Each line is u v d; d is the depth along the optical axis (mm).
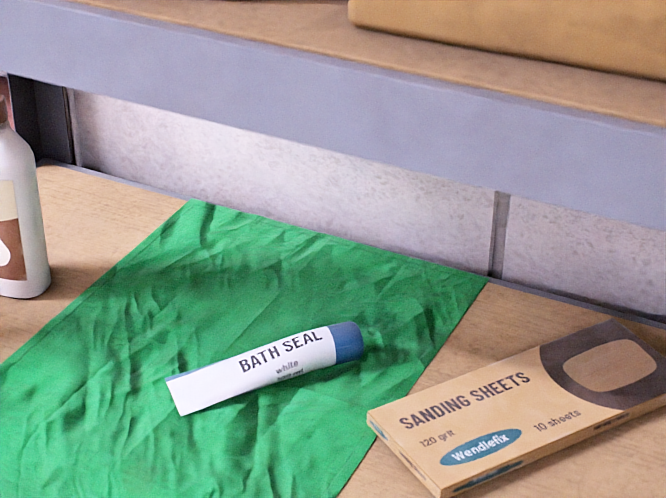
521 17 656
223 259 1147
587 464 929
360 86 666
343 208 1198
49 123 1282
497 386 982
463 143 655
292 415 970
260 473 917
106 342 1044
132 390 995
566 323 1071
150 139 1263
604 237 1089
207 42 696
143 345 1041
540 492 905
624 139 614
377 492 904
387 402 983
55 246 1165
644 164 615
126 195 1241
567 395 974
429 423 946
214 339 1048
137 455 930
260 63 687
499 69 660
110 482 918
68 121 1304
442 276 1127
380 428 944
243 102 705
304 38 691
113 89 742
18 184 1036
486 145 649
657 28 630
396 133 670
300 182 1206
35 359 1026
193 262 1143
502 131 641
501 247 1145
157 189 1255
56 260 1146
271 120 702
